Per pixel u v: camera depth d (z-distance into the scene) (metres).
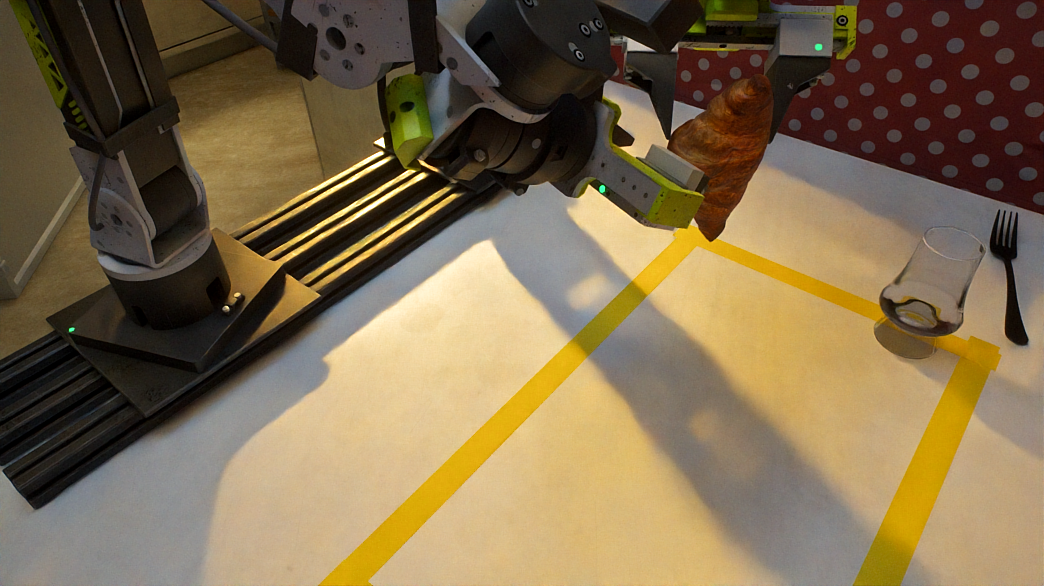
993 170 0.825
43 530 0.539
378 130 1.775
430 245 0.798
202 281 0.622
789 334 0.678
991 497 0.542
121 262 0.603
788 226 0.810
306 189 2.271
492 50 0.324
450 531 0.529
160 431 0.607
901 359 0.651
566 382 0.638
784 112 0.508
